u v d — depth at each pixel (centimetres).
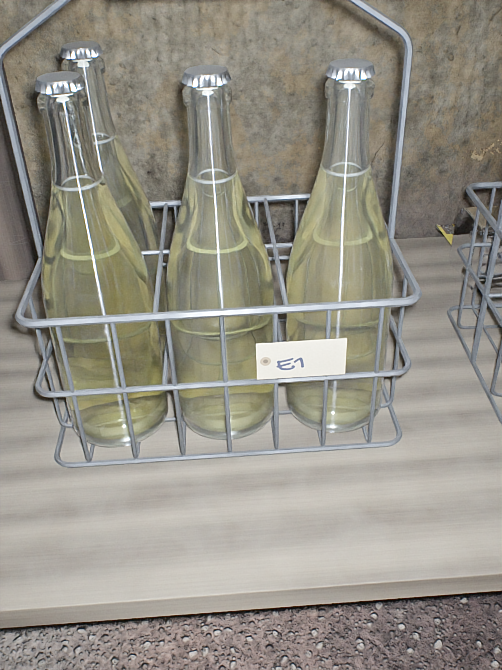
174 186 89.1
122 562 49.8
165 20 77.6
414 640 59.0
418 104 85.2
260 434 60.7
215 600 47.8
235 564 49.4
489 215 61.5
